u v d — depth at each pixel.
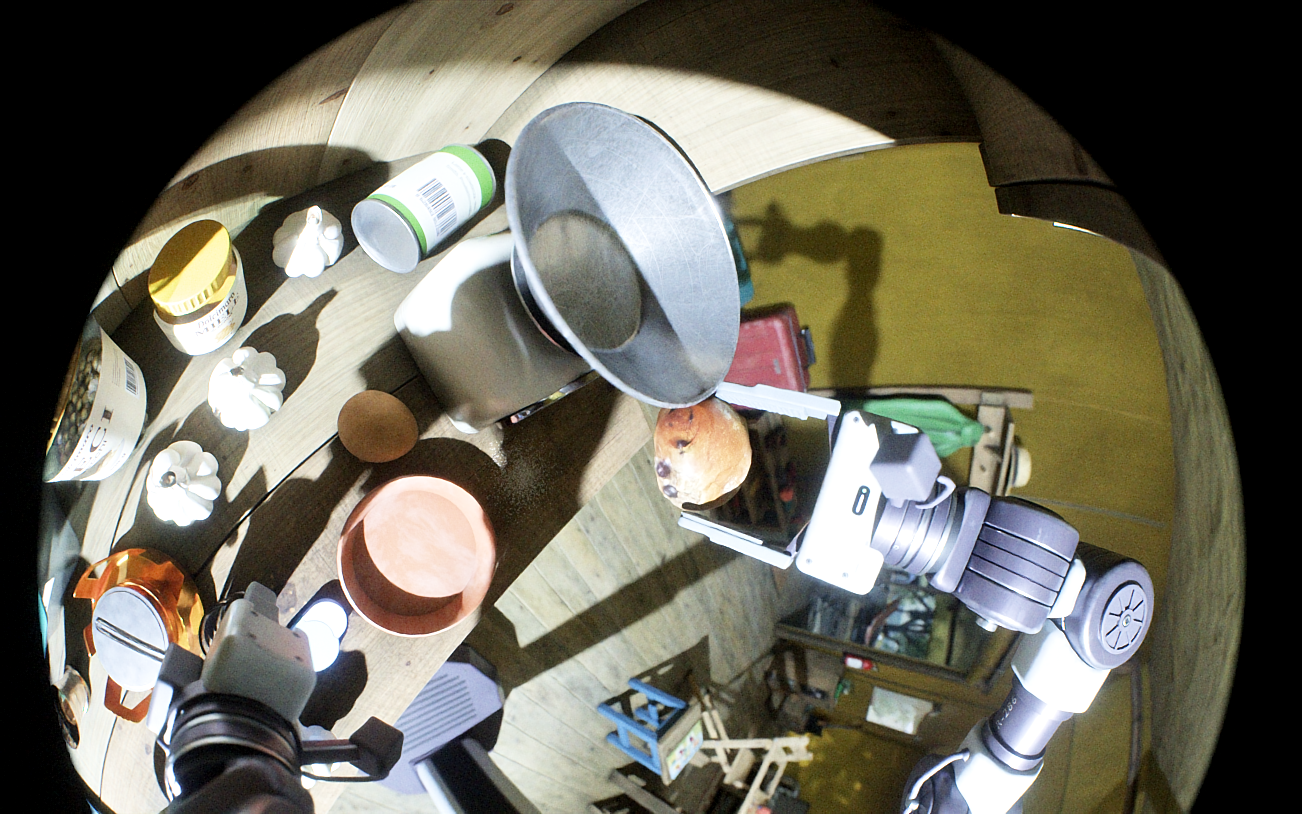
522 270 0.172
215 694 0.086
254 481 0.189
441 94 0.127
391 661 0.293
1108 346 0.636
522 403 0.245
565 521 0.425
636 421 0.487
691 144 0.181
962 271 0.923
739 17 0.073
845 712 4.373
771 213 1.198
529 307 0.180
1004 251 0.744
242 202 0.093
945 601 5.564
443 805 0.752
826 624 5.954
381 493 0.253
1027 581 0.143
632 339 0.239
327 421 0.224
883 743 4.190
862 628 9.586
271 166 0.085
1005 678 2.234
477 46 0.086
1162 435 0.585
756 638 3.356
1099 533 1.124
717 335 0.238
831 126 0.128
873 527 0.197
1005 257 0.758
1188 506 0.486
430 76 0.099
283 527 0.212
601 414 0.438
